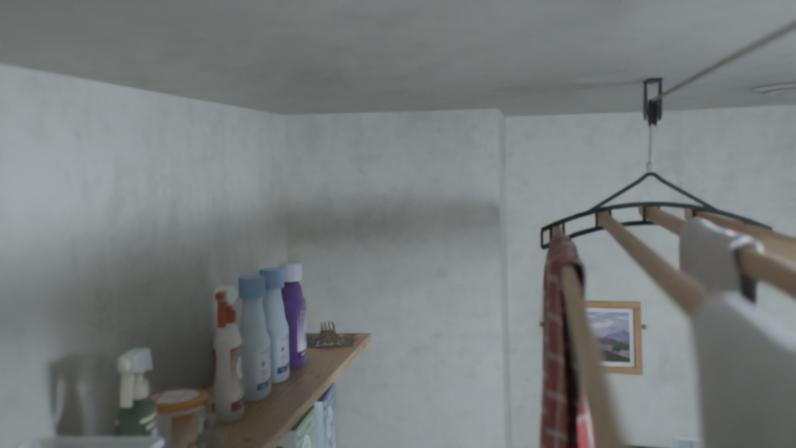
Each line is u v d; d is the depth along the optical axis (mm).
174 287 1669
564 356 1122
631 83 1628
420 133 2325
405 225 2344
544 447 1173
